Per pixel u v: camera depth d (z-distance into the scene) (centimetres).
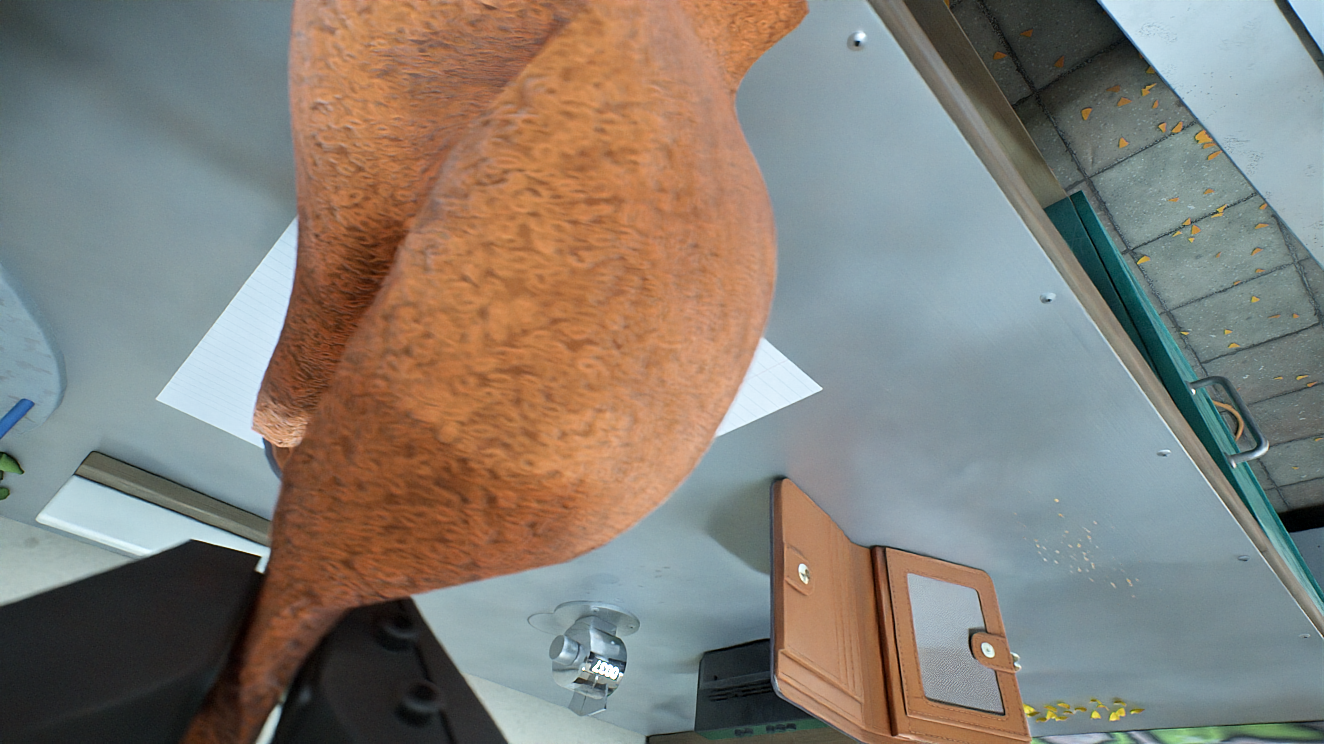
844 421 32.4
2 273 30.1
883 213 23.4
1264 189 58.7
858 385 30.3
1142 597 42.8
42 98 23.5
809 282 26.1
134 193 26.2
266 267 28.5
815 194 23.1
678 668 63.4
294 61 10.3
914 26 20.6
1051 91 101.6
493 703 73.2
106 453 42.7
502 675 71.4
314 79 10.1
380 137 10.7
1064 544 38.9
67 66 22.4
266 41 21.0
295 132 11.2
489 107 8.0
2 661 5.6
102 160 25.2
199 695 6.6
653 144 8.5
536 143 7.7
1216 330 133.4
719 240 10.4
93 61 22.2
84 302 31.6
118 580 6.9
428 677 7.6
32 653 5.7
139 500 44.0
